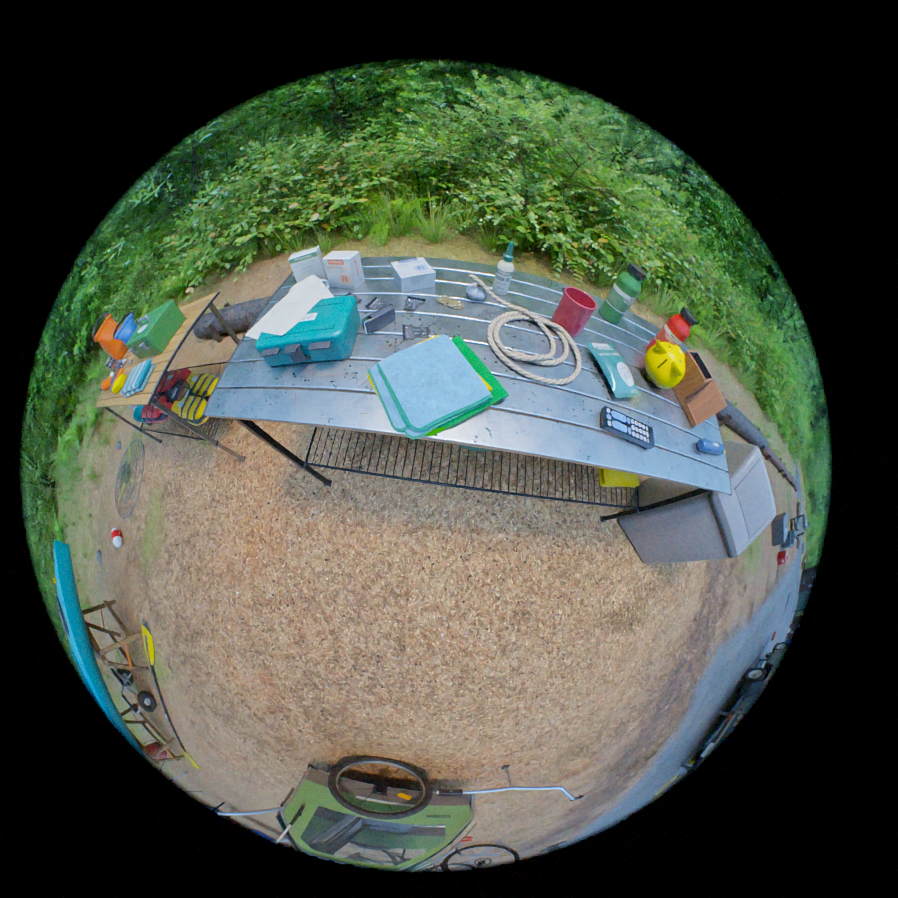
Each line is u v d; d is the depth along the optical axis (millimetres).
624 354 483
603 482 812
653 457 396
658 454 398
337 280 514
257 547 1035
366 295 522
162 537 1009
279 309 419
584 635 899
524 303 519
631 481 786
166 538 1010
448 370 402
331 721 754
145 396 489
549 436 406
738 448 413
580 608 947
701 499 532
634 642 847
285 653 874
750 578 771
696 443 410
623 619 904
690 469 388
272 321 410
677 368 344
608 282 1378
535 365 454
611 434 418
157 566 942
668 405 441
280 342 391
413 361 407
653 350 398
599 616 924
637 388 425
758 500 300
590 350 458
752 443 1195
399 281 504
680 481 379
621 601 938
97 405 528
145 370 483
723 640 644
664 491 823
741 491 366
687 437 414
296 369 452
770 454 1073
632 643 847
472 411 402
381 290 528
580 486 1132
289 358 435
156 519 1042
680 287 1256
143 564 927
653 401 441
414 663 890
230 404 431
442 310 500
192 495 1104
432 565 1031
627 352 486
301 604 962
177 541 1011
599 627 905
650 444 383
